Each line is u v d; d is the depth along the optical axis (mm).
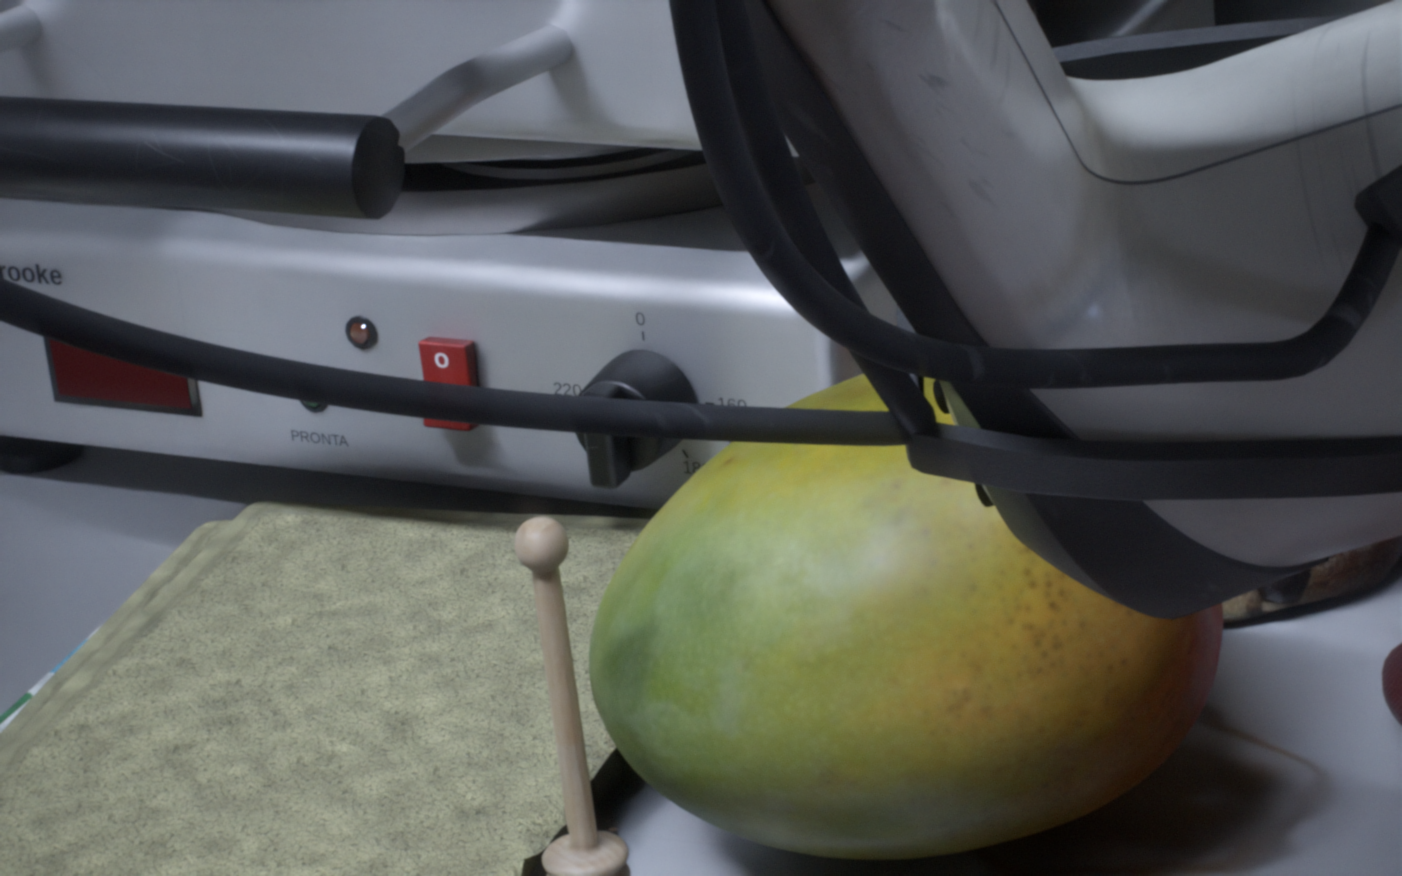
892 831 811
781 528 803
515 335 1009
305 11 996
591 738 884
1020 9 612
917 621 786
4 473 1139
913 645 786
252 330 1051
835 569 792
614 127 967
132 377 1077
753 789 810
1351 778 874
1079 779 811
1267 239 620
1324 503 638
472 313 1013
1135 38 676
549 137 980
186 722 909
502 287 1005
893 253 603
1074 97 642
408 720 898
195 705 917
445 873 831
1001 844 862
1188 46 680
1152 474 629
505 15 967
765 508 808
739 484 820
